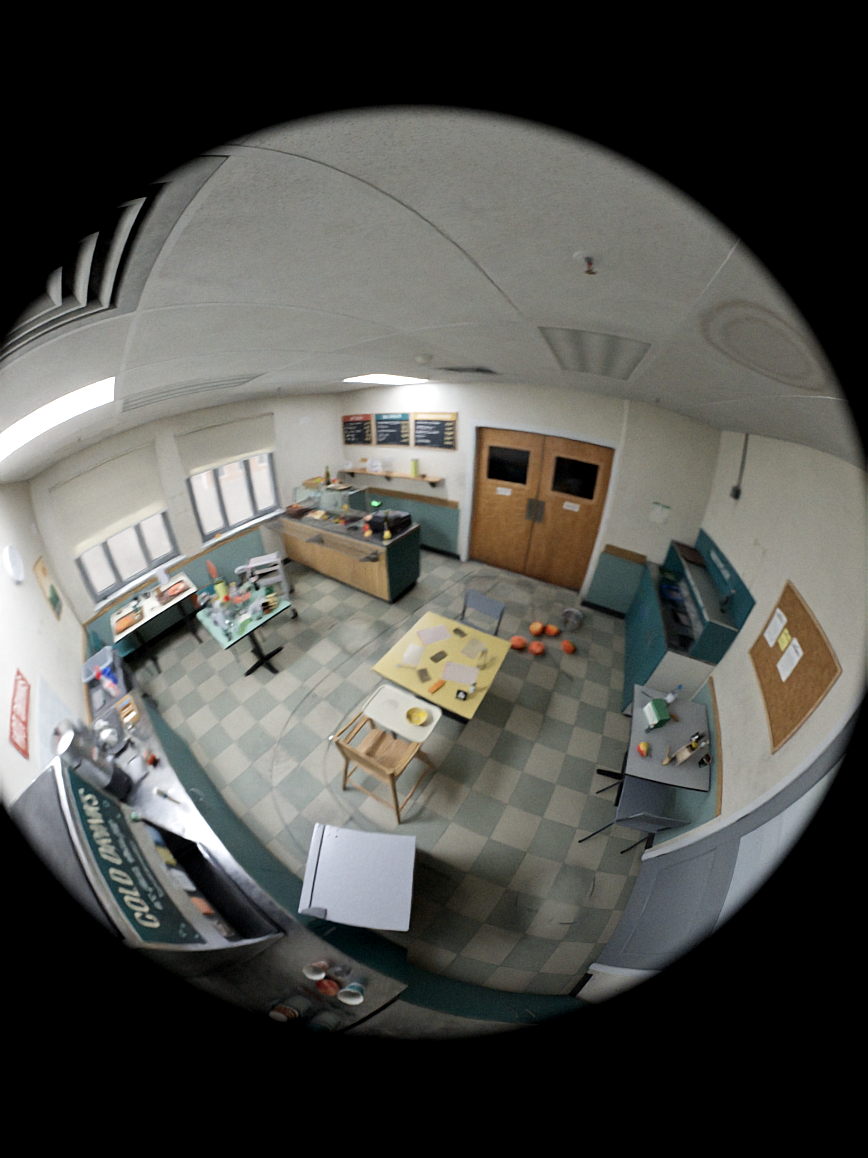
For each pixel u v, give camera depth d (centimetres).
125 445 194.0
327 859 77.5
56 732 42.1
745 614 108.6
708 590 156.7
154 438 224.0
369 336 116.9
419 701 165.8
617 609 325.4
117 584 231.0
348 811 158.5
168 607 241.4
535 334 97.1
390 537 332.0
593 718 212.3
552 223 19.3
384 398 401.6
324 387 336.2
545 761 185.7
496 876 111.3
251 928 35.0
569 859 110.3
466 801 165.2
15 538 61.7
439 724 225.8
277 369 166.0
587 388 225.5
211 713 217.3
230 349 91.5
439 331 110.6
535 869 110.3
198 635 309.5
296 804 158.3
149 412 160.5
